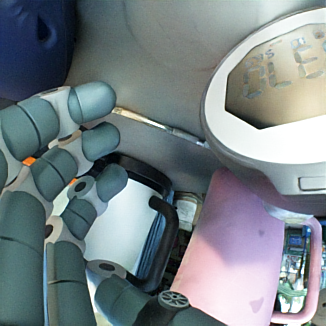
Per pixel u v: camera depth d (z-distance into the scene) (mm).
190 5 66
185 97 129
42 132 69
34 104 65
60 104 76
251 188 56
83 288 72
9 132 54
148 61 106
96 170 233
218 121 59
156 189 306
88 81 139
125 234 263
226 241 161
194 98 127
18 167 62
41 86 89
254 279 134
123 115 162
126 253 263
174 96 132
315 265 138
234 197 180
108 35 93
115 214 262
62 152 96
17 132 57
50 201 90
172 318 62
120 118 183
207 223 193
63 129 83
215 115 62
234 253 151
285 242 3938
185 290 167
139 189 282
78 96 82
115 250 252
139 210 280
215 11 65
